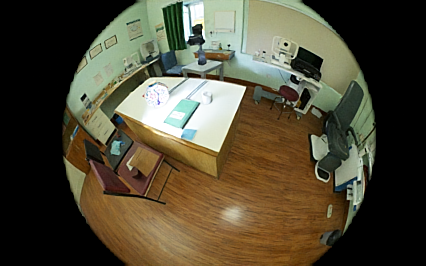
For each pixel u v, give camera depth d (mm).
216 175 1037
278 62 1170
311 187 1018
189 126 661
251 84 2243
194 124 669
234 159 1329
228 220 924
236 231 844
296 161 1262
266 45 1443
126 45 1237
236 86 918
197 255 661
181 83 983
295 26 827
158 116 726
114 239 485
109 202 851
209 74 2421
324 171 1021
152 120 706
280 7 624
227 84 939
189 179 1191
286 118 1721
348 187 542
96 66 792
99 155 612
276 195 1041
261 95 1910
